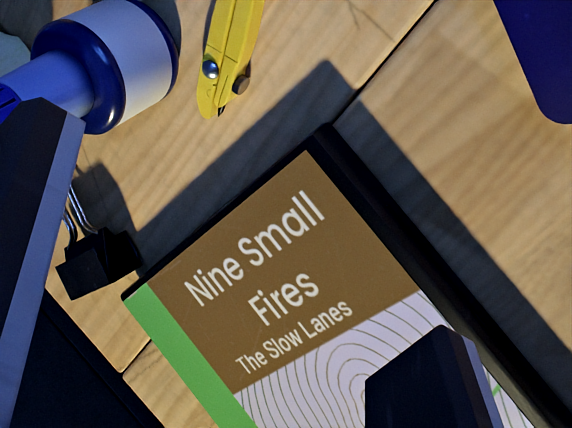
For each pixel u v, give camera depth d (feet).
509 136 0.748
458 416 0.417
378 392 0.471
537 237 0.768
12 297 0.277
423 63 0.771
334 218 0.843
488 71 0.737
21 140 0.345
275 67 0.871
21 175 0.326
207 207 1.004
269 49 0.867
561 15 0.645
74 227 1.130
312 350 0.928
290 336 0.940
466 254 0.818
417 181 0.820
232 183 0.966
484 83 0.744
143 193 1.061
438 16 0.746
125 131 1.039
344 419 0.938
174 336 1.060
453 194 0.802
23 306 0.277
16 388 0.251
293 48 0.849
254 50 0.879
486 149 0.765
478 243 0.806
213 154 0.967
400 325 0.843
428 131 0.793
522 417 0.798
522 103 0.730
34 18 1.061
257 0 0.830
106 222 1.126
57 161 0.348
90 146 1.088
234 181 0.963
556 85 0.670
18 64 1.030
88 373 4.446
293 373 0.958
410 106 0.795
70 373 4.401
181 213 1.034
